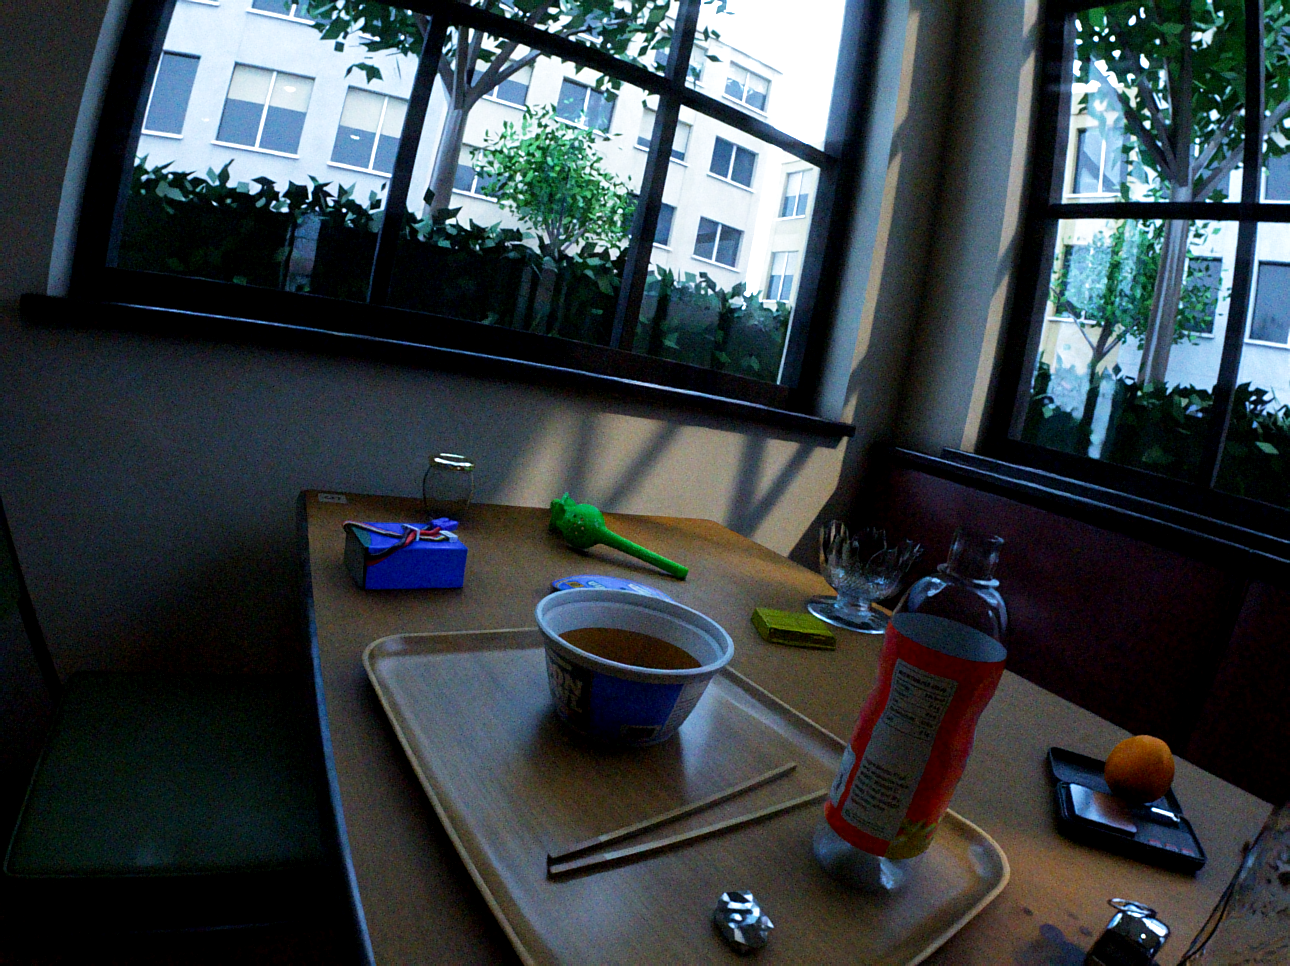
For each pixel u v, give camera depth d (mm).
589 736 429
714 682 549
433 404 1019
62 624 806
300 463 941
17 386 713
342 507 851
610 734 419
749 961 254
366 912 246
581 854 313
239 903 495
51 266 706
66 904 411
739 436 1314
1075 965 252
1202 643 813
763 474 1367
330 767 341
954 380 1386
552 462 1139
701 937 267
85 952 404
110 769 549
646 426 1208
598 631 516
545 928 258
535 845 313
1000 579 1170
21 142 635
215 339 841
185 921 453
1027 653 1078
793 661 637
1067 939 273
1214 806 410
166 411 829
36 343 715
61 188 681
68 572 799
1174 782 451
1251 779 690
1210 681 789
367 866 274
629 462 1210
